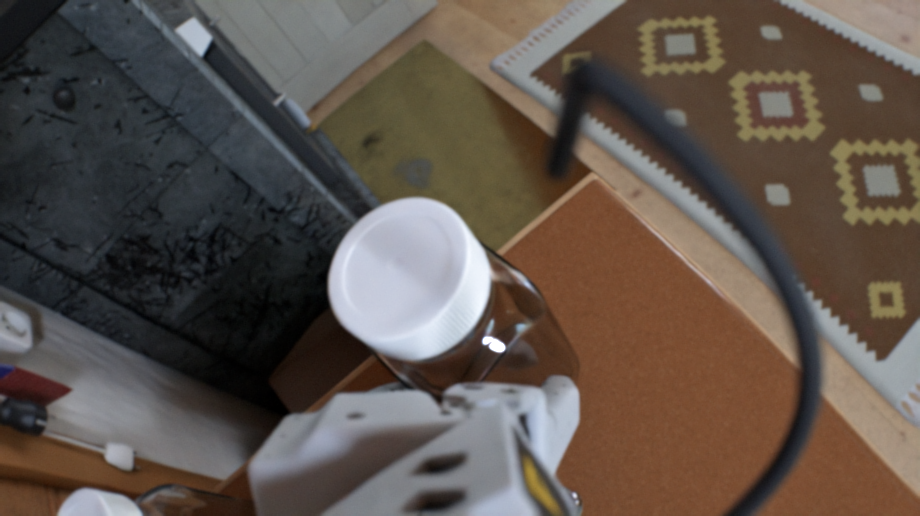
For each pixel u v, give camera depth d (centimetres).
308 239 99.1
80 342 79.2
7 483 49.4
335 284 17.5
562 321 28.1
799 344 5.8
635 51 146.9
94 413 71.5
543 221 30.7
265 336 109.2
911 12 121.7
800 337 5.7
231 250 90.7
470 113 157.9
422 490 9.7
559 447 16.8
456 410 13.5
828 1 132.2
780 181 118.0
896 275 100.0
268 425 121.8
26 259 66.4
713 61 136.9
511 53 162.8
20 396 57.3
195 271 89.0
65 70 55.5
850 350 98.7
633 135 136.4
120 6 53.7
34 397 58.6
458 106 160.6
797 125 121.4
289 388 102.3
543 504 9.0
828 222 110.2
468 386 14.9
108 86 60.4
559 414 16.9
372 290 17.0
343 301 17.2
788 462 6.6
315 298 110.3
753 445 22.5
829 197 112.0
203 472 87.0
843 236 107.7
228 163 78.3
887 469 19.9
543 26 162.6
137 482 66.3
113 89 61.1
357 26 172.3
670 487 23.2
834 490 20.4
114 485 61.7
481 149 151.2
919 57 116.1
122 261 78.9
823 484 20.7
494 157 148.6
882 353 95.7
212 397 108.0
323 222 96.8
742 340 24.5
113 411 76.1
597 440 25.2
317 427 12.5
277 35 158.7
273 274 99.8
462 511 8.2
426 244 17.0
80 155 63.9
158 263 83.4
